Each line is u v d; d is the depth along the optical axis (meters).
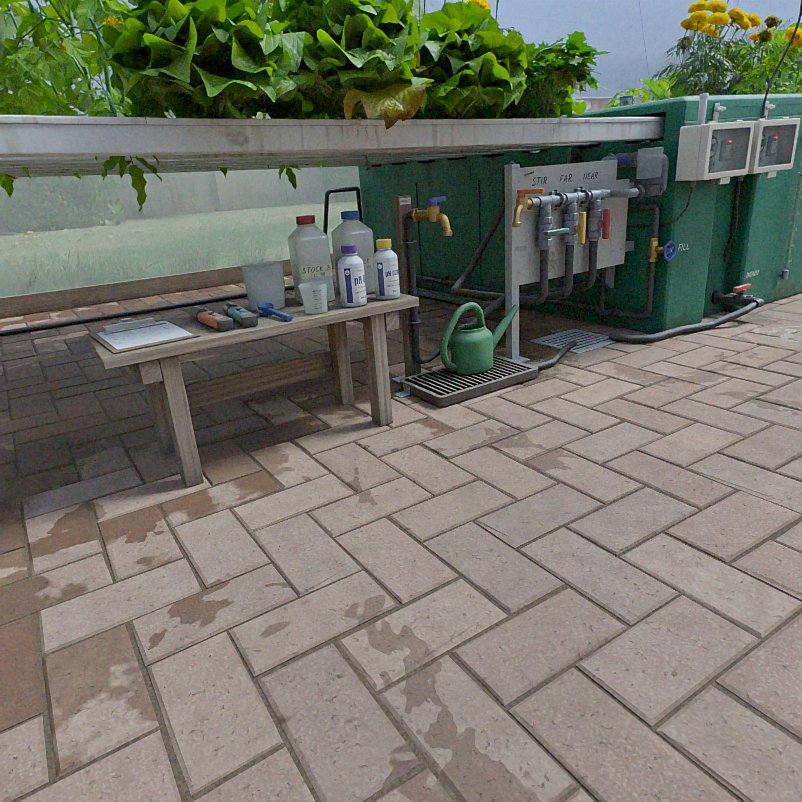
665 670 0.737
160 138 1.154
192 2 1.111
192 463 1.247
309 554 1.007
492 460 1.281
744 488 1.116
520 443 1.350
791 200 2.258
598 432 1.383
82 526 1.142
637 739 0.654
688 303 2.080
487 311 1.847
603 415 1.463
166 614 0.893
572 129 1.704
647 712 0.684
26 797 0.647
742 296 2.166
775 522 1.008
